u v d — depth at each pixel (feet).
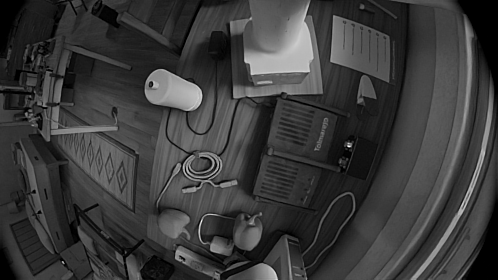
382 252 0.635
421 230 0.416
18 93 1.594
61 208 5.185
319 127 0.938
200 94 1.068
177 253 1.337
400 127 0.874
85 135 4.812
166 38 1.330
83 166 5.115
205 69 1.128
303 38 0.728
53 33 5.047
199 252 1.393
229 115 1.145
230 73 1.100
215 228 1.307
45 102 1.763
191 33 1.104
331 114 0.913
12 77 3.506
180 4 1.269
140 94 4.012
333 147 1.039
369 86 0.857
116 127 4.221
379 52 0.846
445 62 0.420
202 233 1.343
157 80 0.722
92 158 4.861
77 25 4.381
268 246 1.213
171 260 4.766
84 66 3.956
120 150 4.425
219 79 1.120
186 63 1.148
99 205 5.240
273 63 0.782
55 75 1.779
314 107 0.941
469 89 0.267
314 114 0.933
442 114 0.469
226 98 1.131
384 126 0.933
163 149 1.289
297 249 0.985
